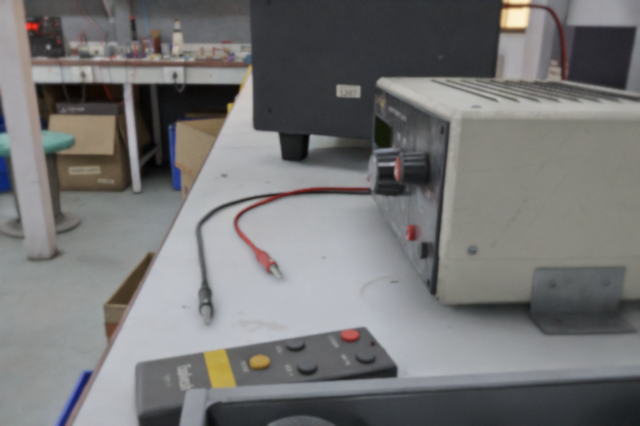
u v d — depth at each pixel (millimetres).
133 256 2580
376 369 282
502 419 242
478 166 328
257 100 742
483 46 637
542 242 347
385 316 361
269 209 575
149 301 377
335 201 605
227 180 683
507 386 236
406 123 420
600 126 325
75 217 3022
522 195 336
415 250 397
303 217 552
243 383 268
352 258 453
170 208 3280
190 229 514
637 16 1125
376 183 429
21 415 1512
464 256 346
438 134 339
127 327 343
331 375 276
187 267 431
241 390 228
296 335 337
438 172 339
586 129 325
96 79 3304
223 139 940
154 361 285
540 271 352
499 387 237
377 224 535
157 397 257
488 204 336
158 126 4164
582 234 347
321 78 706
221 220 539
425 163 359
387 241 492
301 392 227
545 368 308
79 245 2700
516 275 353
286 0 690
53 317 2025
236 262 442
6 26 2203
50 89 3479
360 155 834
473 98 382
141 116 3908
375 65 681
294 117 733
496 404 239
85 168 3551
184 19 4060
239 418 226
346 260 449
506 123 321
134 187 3548
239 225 526
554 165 331
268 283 406
